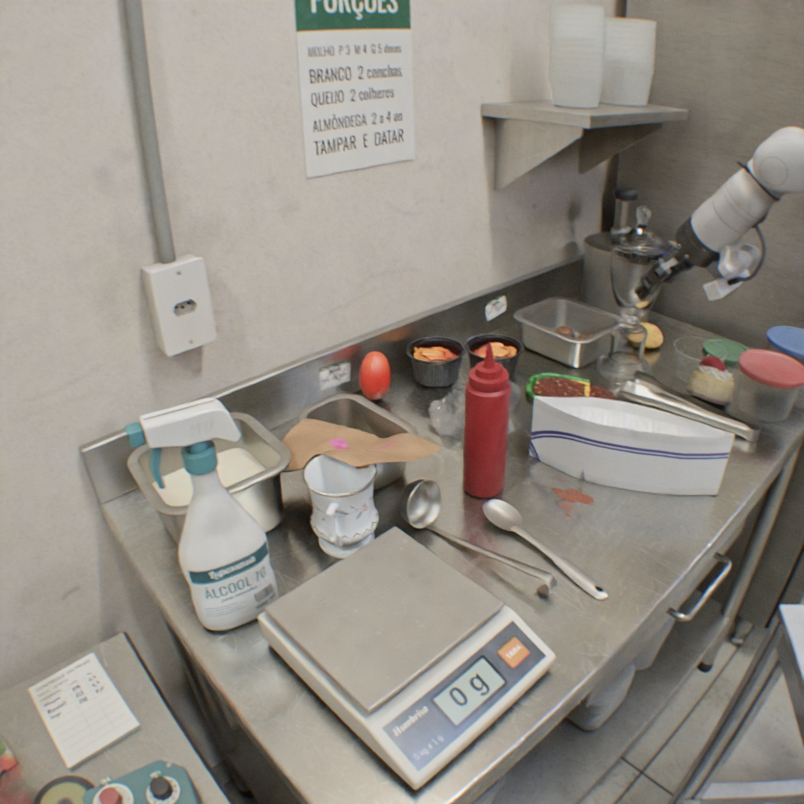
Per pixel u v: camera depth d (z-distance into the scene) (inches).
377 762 19.85
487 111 41.02
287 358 38.74
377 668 20.93
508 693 21.09
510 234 48.31
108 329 30.45
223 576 23.62
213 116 29.85
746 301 46.88
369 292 41.13
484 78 40.60
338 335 40.75
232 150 31.29
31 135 24.43
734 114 41.92
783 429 36.07
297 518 31.33
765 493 50.84
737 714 35.10
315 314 38.92
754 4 37.06
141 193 28.99
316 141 34.26
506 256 48.94
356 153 36.32
